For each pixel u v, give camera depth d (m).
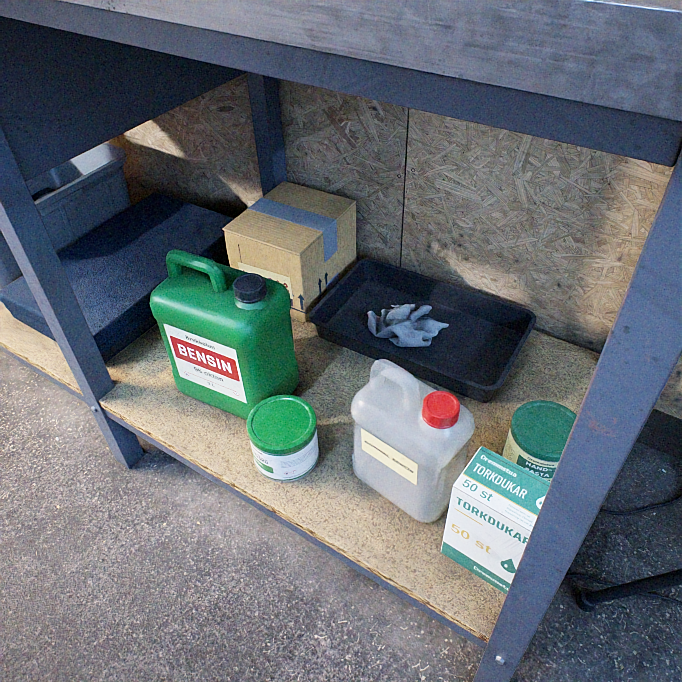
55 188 1.482
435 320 1.108
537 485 0.668
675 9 0.223
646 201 0.862
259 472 0.878
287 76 0.380
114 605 0.941
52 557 1.003
